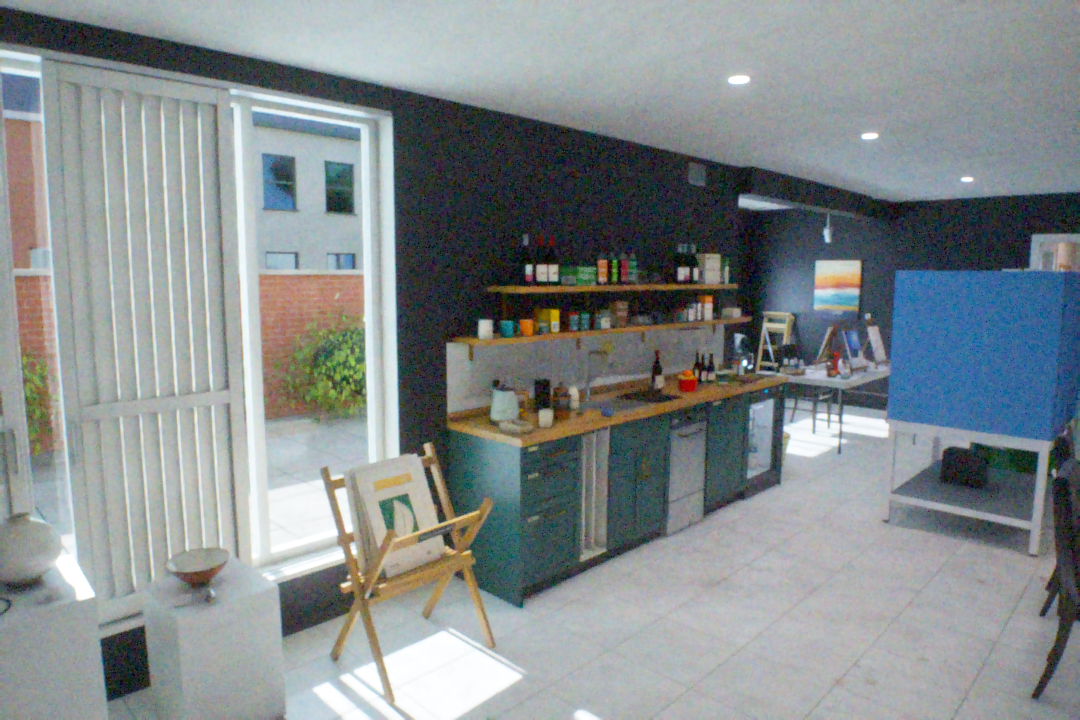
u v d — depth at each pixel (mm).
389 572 2953
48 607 1982
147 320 2768
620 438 4072
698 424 4710
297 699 2783
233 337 3011
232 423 3040
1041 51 2749
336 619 3453
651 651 3168
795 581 3893
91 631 2066
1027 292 4078
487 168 3943
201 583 2570
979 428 4323
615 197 4788
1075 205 7228
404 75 3237
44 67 2422
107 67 2559
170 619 2373
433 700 2791
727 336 6051
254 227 3156
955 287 4362
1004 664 3005
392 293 3594
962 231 8041
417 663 3063
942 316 4430
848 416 8498
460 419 3936
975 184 6813
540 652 3161
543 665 3054
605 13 2456
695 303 5179
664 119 4152
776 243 9722
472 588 3224
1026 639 3212
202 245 2903
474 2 2357
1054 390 4021
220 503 3026
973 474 4832
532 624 3420
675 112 3969
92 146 2564
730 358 6122
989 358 4252
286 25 2561
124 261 2688
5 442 2441
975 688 2832
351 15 2469
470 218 3886
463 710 2727
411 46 2819
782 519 4898
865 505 5184
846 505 5188
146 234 2742
